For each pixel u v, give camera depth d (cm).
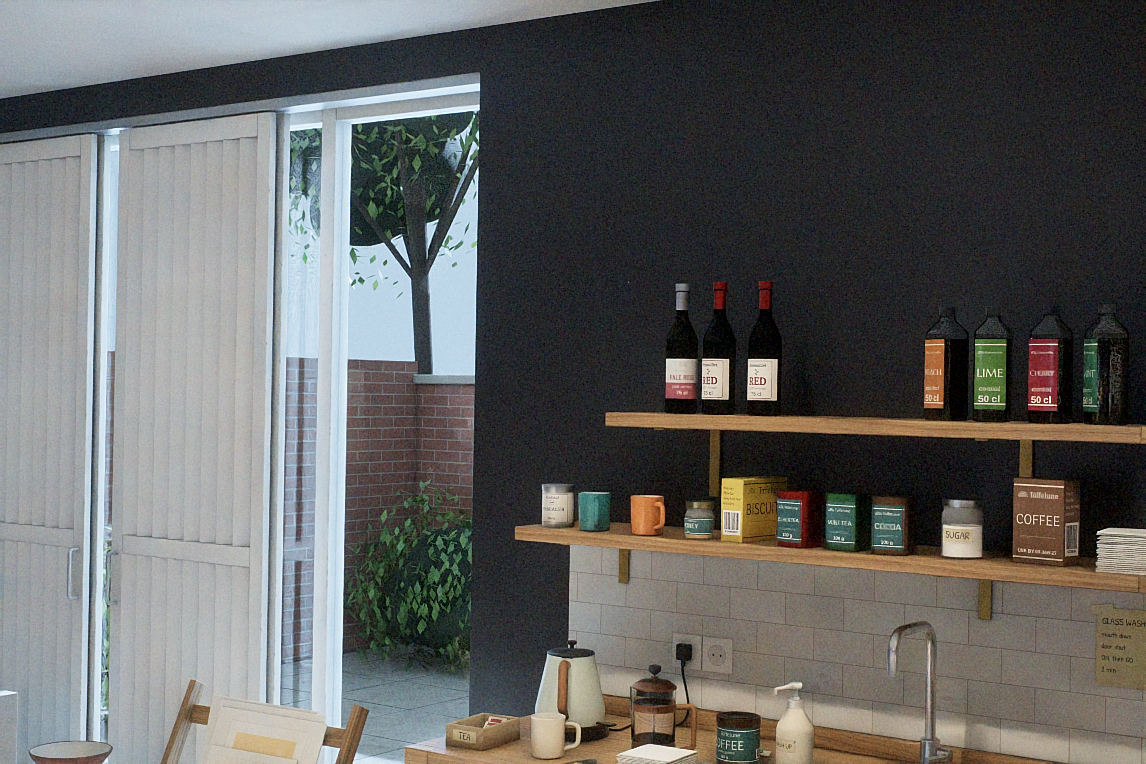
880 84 370.7
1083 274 342.9
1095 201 341.6
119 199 528.9
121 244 528.0
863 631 370.4
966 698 355.9
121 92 526.5
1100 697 338.8
